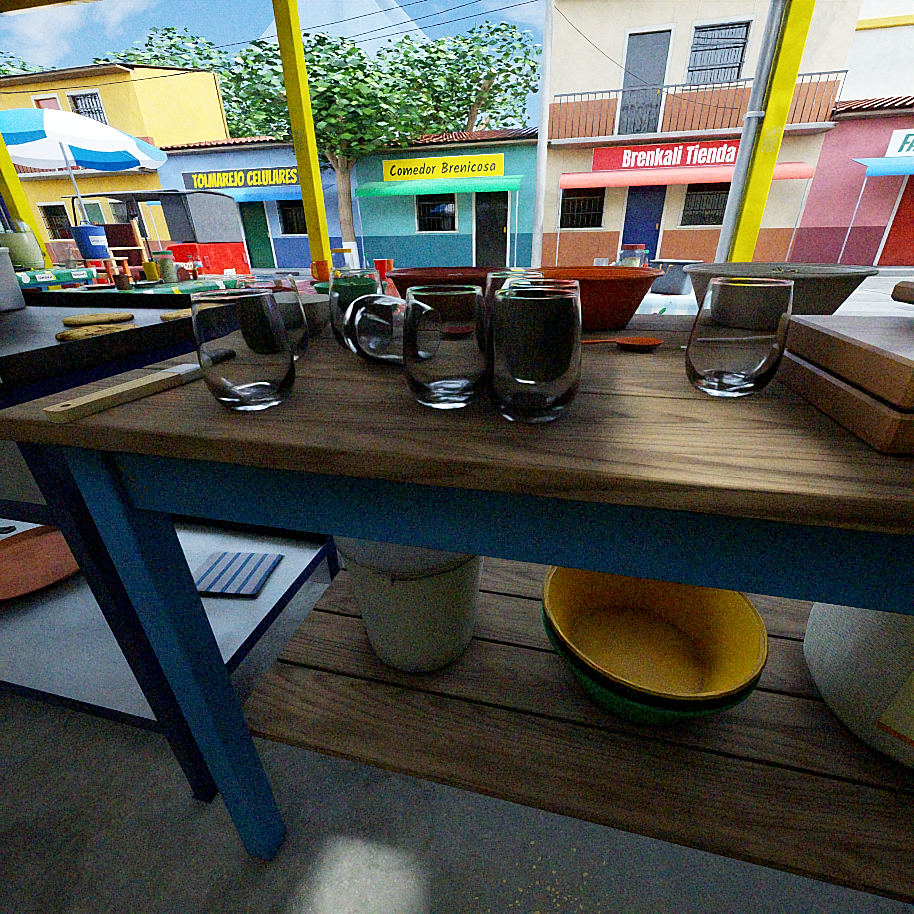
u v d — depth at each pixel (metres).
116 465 0.454
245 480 0.422
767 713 0.725
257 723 0.725
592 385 0.459
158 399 0.444
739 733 0.697
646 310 2.003
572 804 0.614
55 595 1.131
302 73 3.126
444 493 0.375
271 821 0.791
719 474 0.287
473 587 0.764
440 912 0.740
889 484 0.273
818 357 0.389
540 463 0.306
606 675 0.621
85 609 1.086
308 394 0.450
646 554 0.356
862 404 0.327
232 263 7.934
